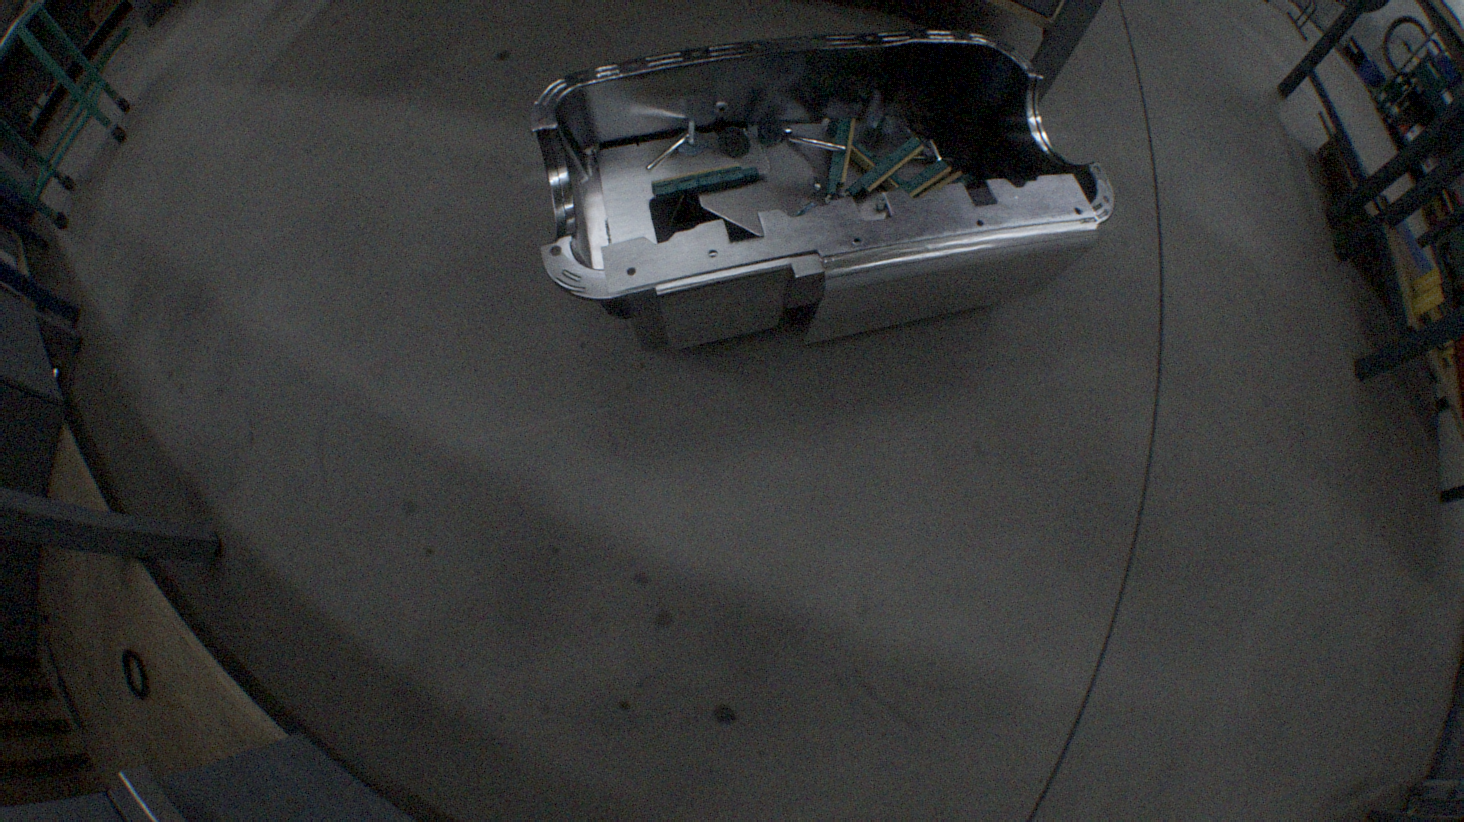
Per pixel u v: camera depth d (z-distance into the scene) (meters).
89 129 0.879
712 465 0.548
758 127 0.557
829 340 0.585
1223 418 0.560
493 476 0.542
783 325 0.589
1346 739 0.347
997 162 0.598
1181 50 0.825
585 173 0.527
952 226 0.408
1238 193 0.688
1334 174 0.737
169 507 0.514
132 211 0.689
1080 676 0.475
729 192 0.537
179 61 0.877
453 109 0.690
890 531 0.529
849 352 0.581
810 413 0.563
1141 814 0.404
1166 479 0.538
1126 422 0.559
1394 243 0.447
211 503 0.521
